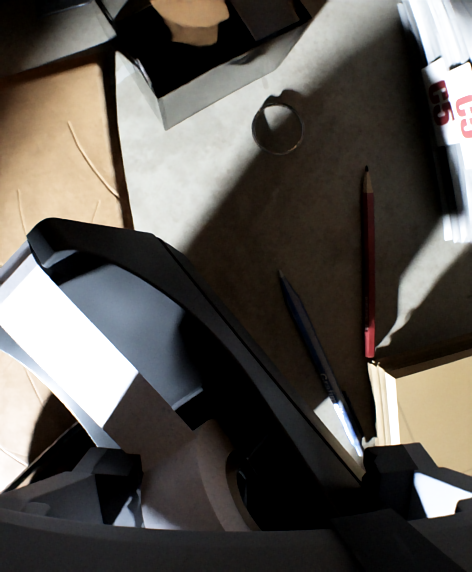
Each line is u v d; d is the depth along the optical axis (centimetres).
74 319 10.3
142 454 11.1
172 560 5.7
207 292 13.9
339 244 27.8
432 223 28.3
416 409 26.6
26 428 27.4
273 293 27.9
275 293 27.9
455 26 18.1
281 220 27.3
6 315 10.3
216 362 11.9
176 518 9.3
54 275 10.5
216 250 27.1
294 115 26.5
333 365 28.9
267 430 11.1
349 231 27.8
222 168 26.5
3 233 25.6
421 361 26.8
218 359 11.9
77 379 10.7
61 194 25.7
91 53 24.7
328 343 28.7
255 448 11.1
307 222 27.5
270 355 28.4
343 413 28.5
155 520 9.6
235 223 27.0
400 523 6.1
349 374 29.1
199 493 9.4
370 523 6.3
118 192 26.0
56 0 23.6
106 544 6.0
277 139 26.6
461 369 26.6
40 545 5.8
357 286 28.3
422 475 9.2
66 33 24.3
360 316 28.6
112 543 6.1
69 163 25.5
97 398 10.8
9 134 24.8
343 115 26.7
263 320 28.0
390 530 6.0
